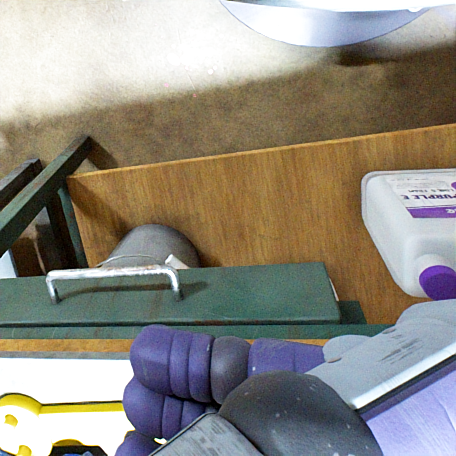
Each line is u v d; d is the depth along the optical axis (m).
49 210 1.311
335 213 0.893
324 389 0.066
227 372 0.106
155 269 0.478
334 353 0.102
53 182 0.988
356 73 1.012
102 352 0.430
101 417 0.420
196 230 0.988
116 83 1.179
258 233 0.950
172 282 0.476
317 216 0.905
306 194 0.900
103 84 1.190
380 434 0.062
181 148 1.175
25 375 0.453
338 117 1.047
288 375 0.070
